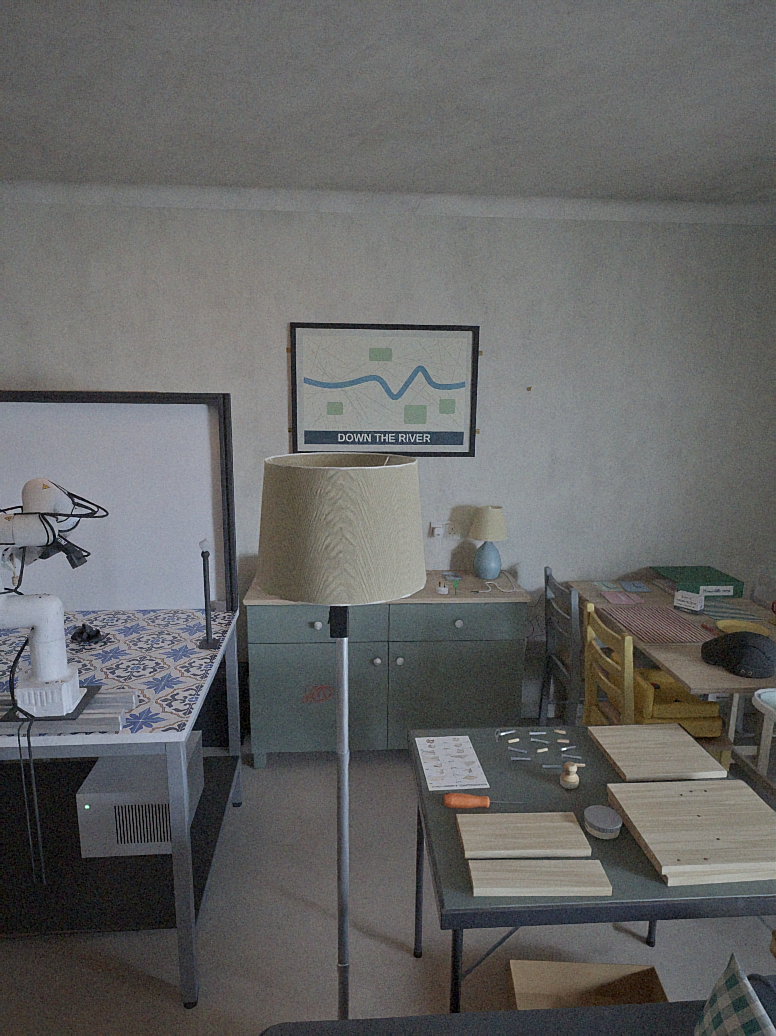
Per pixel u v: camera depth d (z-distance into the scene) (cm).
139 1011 174.3
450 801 146.4
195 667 195.0
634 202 284.9
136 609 245.8
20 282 279.3
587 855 132.3
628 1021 108.2
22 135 219.1
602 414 307.6
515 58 165.3
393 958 191.6
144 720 163.3
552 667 306.3
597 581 321.5
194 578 245.3
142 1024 170.8
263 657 274.3
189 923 169.9
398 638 276.6
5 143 226.4
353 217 282.9
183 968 172.5
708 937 200.3
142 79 178.7
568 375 302.8
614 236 291.8
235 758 253.6
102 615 239.1
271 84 180.8
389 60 167.0
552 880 123.4
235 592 243.6
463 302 293.1
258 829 247.5
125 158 239.7
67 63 170.4
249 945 195.5
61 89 185.2
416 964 189.7
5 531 150.4
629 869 129.0
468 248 288.7
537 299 295.0
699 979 185.8
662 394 307.6
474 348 295.4
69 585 241.9
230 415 233.0
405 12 145.9
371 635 275.6
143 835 198.8
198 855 200.4
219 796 229.7
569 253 291.9
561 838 135.1
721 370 307.2
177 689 180.4
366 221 283.6
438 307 292.9
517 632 279.7
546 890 121.6
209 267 283.1
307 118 202.9
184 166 247.5
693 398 309.0
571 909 119.5
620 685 244.8
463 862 130.4
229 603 244.3
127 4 144.1
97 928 172.7
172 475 237.0
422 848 184.7
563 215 288.2
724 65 167.6
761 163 237.4
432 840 136.7
